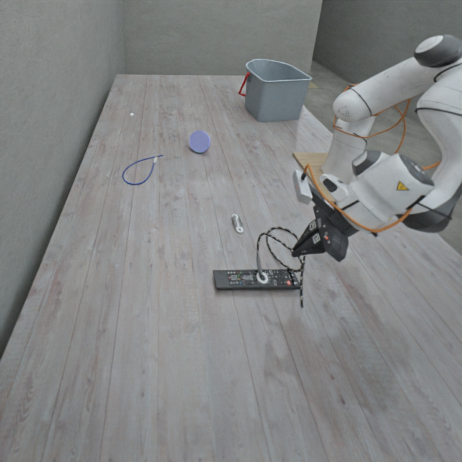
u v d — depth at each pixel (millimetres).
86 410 558
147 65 3584
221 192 1069
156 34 3469
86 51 1532
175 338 652
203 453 518
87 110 1557
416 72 873
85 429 538
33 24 857
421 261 844
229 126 1519
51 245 855
